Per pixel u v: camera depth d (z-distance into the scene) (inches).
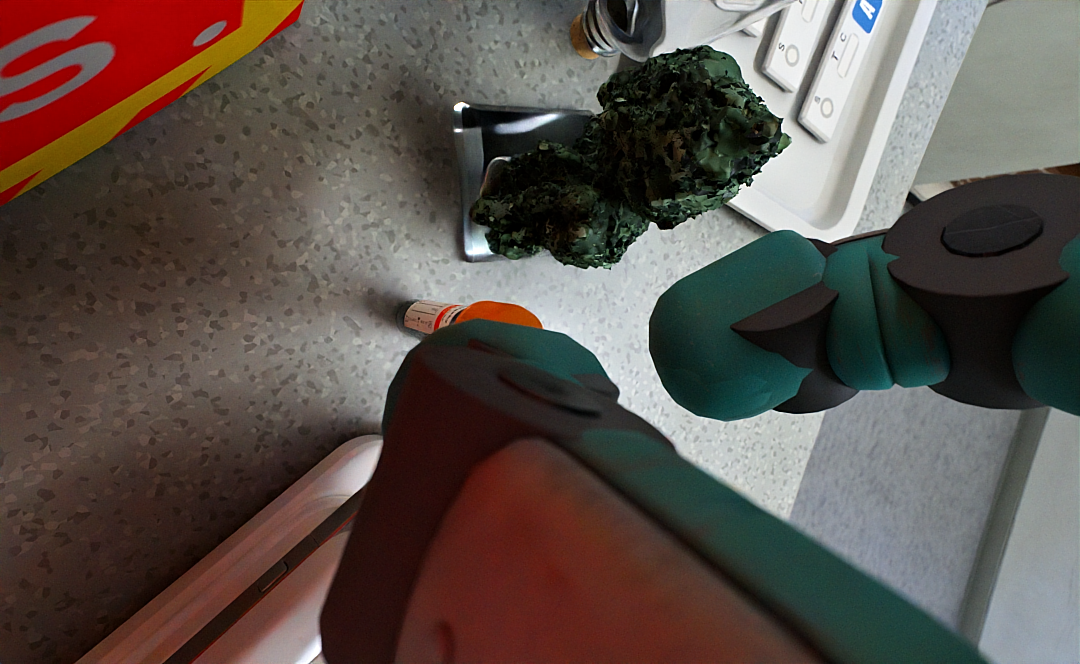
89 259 6.23
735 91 4.87
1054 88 45.36
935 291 3.05
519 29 8.17
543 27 8.33
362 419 7.65
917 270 3.18
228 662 5.06
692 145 4.76
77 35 3.81
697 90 5.08
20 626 6.31
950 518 81.22
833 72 10.67
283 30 6.84
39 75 3.96
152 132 6.37
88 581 6.51
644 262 9.57
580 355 3.09
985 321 3.01
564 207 6.04
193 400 6.76
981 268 3.01
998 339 3.06
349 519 6.05
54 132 4.97
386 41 7.37
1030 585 79.97
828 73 10.62
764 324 3.49
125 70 4.76
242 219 6.81
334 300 7.35
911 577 78.26
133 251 6.38
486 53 7.98
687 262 9.99
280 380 7.15
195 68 5.84
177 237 6.54
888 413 73.25
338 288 7.36
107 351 6.36
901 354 3.28
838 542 70.99
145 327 6.49
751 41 10.04
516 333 2.73
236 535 6.66
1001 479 85.59
